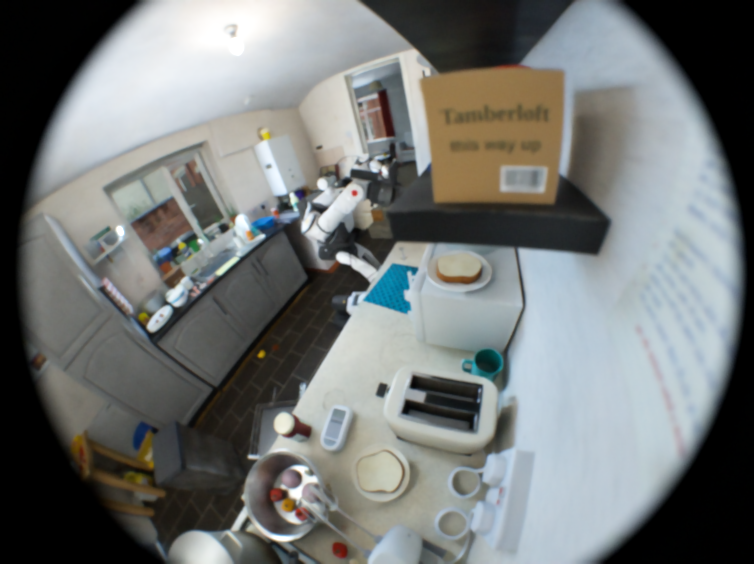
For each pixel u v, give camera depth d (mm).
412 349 692
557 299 262
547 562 59
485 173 183
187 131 1380
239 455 1132
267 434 1253
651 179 76
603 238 145
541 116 128
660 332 68
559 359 220
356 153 2816
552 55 177
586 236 153
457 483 357
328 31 989
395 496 349
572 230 157
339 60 1637
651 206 80
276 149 2137
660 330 69
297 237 2619
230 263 1639
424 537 270
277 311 2160
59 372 504
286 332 2109
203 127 1513
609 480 64
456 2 126
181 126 1271
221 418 1390
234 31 599
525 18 138
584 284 186
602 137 128
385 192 653
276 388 1594
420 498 347
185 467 633
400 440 473
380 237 3291
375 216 3303
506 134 152
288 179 2385
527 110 130
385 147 6666
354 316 871
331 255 1448
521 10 122
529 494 159
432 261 595
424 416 420
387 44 1446
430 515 310
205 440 955
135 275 1195
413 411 434
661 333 67
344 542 278
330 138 2779
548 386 233
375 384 619
